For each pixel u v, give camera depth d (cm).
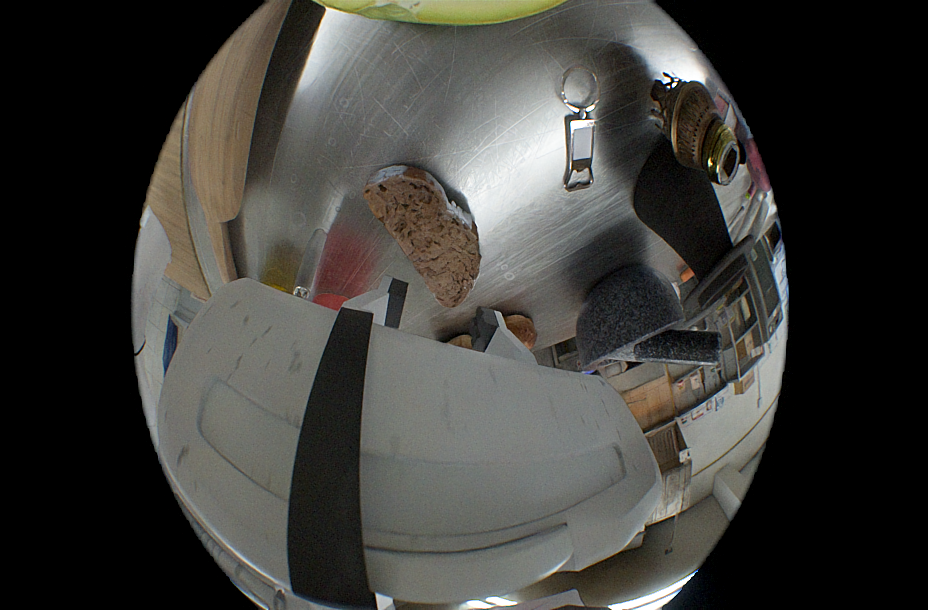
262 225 12.9
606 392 8.4
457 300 26.2
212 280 15.4
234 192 6.9
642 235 18.8
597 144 10.8
